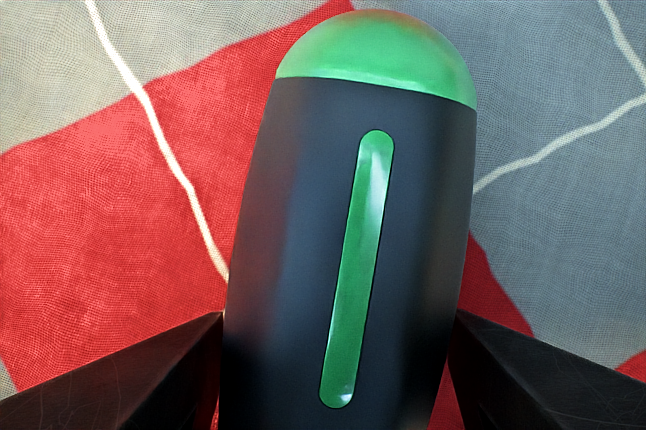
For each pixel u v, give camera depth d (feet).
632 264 0.510
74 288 0.492
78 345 0.491
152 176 0.498
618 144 0.514
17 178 0.494
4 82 0.496
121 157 0.498
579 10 0.517
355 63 0.390
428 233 0.391
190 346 0.406
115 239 0.495
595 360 0.506
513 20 0.514
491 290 0.505
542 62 0.514
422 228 0.389
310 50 0.404
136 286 0.494
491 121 0.510
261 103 0.504
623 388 0.339
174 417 0.382
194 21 0.504
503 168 0.509
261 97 0.504
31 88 0.497
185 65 0.503
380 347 0.388
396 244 0.387
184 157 0.500
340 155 0.386
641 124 0.515
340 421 0.391
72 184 0.495
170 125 0.500
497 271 0.506
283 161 0.400
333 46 0.396
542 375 0.358
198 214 0.498
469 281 0.505
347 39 0.396
